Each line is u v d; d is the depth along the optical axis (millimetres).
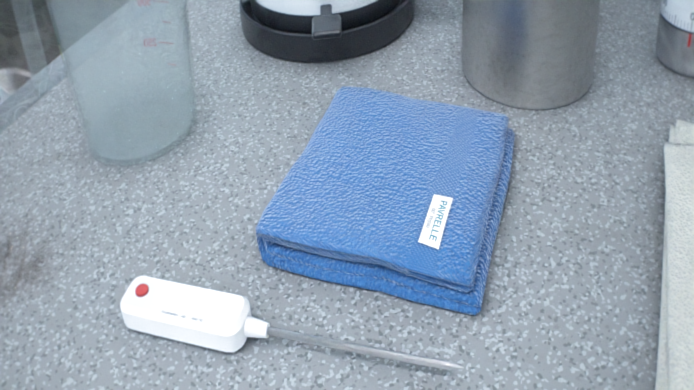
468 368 385
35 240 492
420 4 711
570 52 538
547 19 521
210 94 616
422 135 504
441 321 411
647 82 580
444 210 443
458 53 634
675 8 566
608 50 623
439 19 684
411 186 463
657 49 604
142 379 396
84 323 430
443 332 405
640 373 370
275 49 645
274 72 634
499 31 541
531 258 442
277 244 453
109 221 501
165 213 503
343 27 636
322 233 440
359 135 511
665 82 579
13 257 481
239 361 401
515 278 431
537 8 519
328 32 585
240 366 399
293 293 437
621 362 377
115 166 550
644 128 533
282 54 644
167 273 458
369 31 634
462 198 452
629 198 475
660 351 365
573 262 436
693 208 424
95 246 482
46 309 441
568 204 475
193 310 408
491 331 402
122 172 543
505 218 471
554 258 440
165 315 408
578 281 424
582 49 543
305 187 473
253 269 455
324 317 421
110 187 531
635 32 646
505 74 554
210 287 446
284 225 447
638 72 593
